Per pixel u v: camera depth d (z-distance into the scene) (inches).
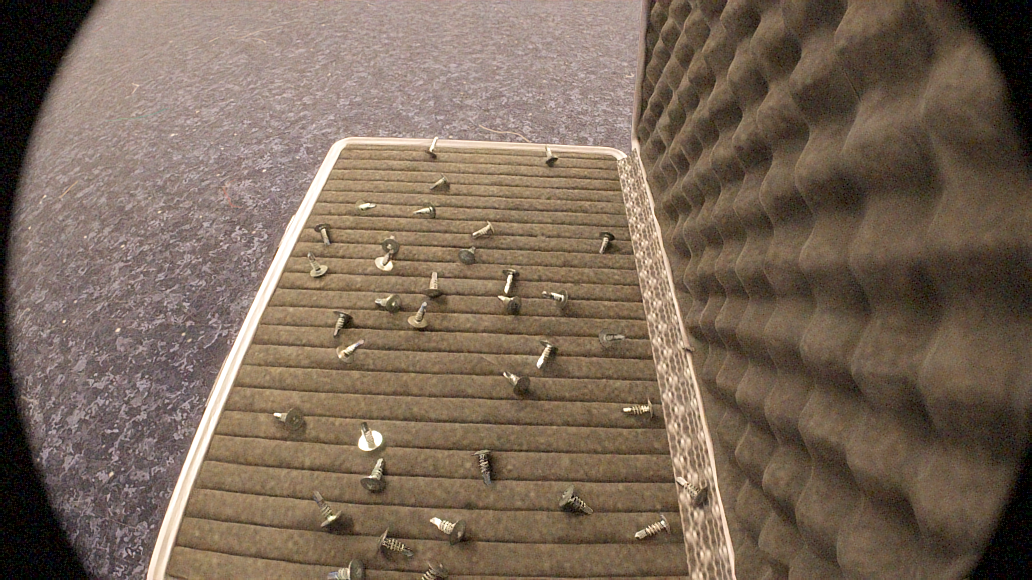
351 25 34.98
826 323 5.92
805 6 5.64
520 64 31.06
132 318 16.32
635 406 11.67
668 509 10.32
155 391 14.50
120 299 16.86
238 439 10.79
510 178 17.88
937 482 3.73
